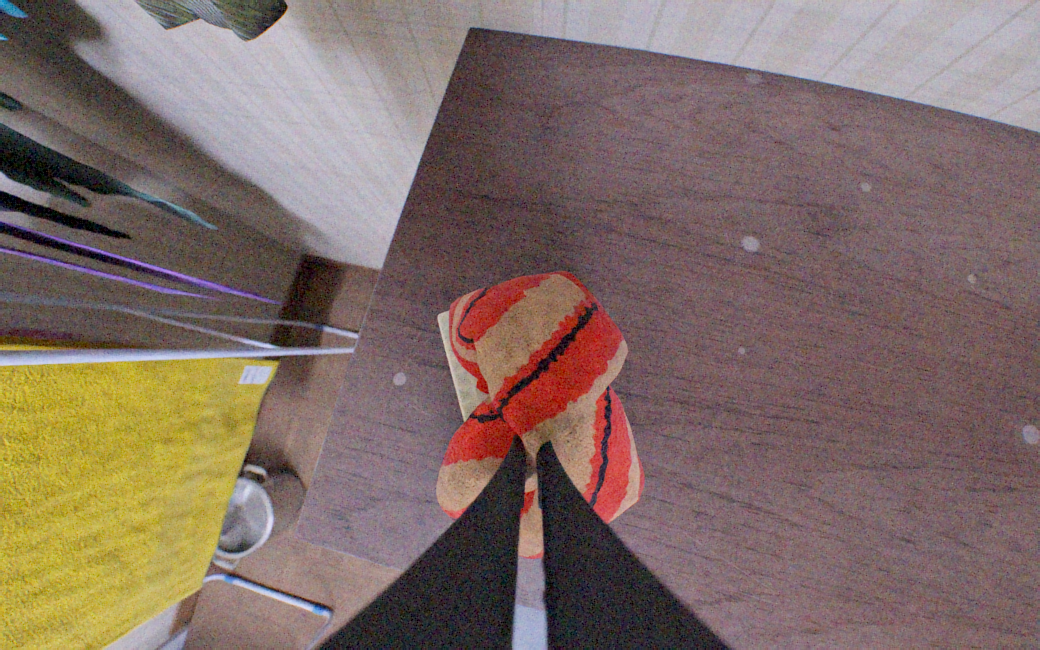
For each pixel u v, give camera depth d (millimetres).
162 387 371
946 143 167
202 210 672
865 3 140
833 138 170
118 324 572
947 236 157
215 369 435
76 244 250
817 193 164
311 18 212
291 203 577
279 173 465
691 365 149
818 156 168
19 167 296
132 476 354
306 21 215
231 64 268
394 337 157
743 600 129
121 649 674
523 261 162
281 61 255
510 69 187
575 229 165
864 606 127
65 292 490
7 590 260
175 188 612
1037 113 161
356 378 154
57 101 377
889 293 152
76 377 289
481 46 191
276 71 267
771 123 173
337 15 207
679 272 158
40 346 261
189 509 437
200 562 467
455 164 175
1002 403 140
